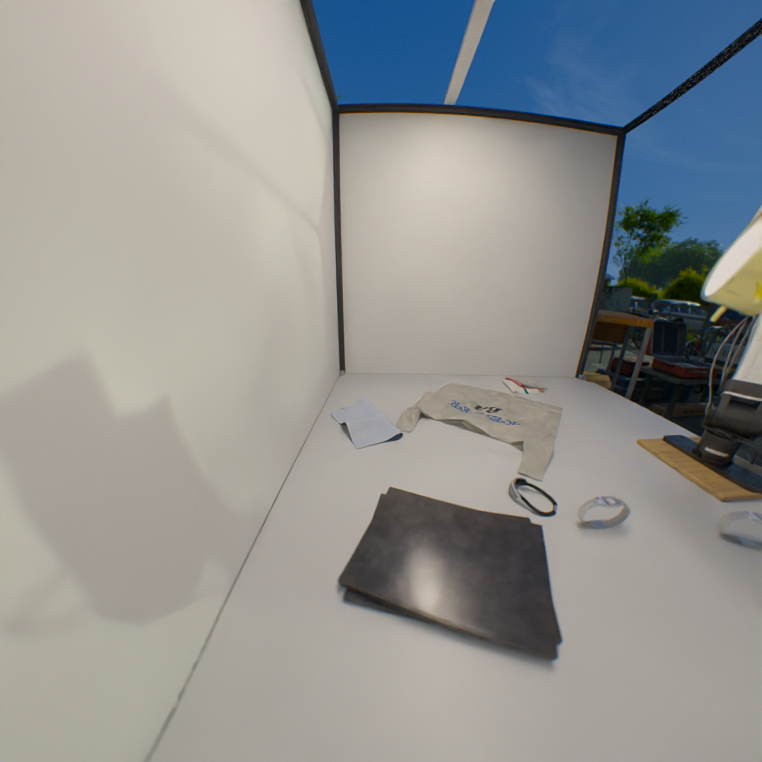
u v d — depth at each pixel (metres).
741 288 0.190
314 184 0.580
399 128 0.742
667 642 0.194
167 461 0.191
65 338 0.114
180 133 0.175
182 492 0.206
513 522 0.340
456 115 0.719
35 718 0.094
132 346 0.158
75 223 0.113
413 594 0.255
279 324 0.419
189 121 0.182
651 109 0.584
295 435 0.509
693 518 0.326
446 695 0.181
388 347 1.012
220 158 0.232
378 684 0.191
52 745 0.100
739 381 0.374
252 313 0.328
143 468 0.167
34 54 0.093
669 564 0.266
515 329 0.966
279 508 0.390
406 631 0.234
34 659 0.093
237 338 0.295
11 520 0.089
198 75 0.181
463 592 0.254
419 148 0.763
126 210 0.142
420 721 0.165
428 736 0.156
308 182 0.533
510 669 0.195
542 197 0.795
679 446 0.483
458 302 0.940
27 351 0.097
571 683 0.178
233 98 0.235
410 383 0.941
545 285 0.902
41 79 0.094
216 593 0.241
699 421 2.099
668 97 0.544
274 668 0.199
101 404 0.137
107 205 0.129
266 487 0.376
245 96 0.256
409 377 1.006
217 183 0.233
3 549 0.086
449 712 0.170
